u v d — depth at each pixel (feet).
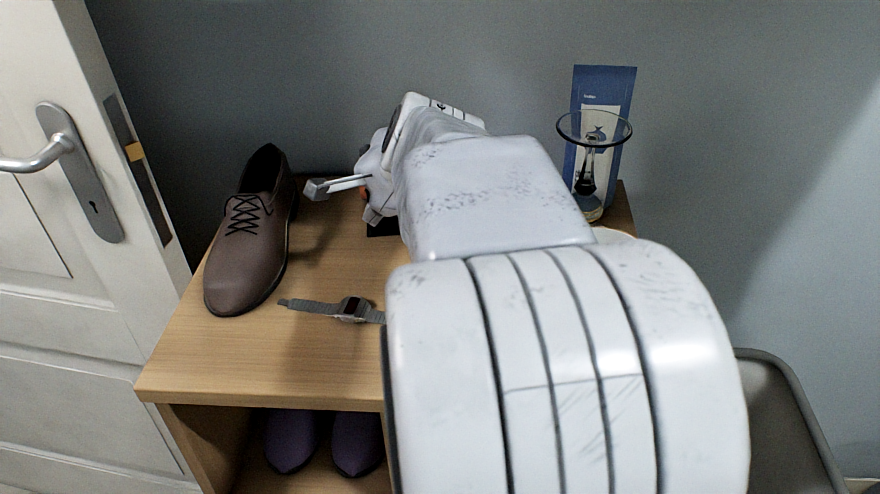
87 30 2.109
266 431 2.876
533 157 0.878
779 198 3.027
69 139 2.300
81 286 2.983
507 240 0.713
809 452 3.106
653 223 3.178
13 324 3.300
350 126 2.935
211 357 2.190
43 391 3.750
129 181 2.403
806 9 2.449
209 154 3.094
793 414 3.277
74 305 3.049
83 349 3.301
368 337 2.238
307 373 2.123
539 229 0.729
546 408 0.506
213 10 2.619
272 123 2.954
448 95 2.796
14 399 3.915
